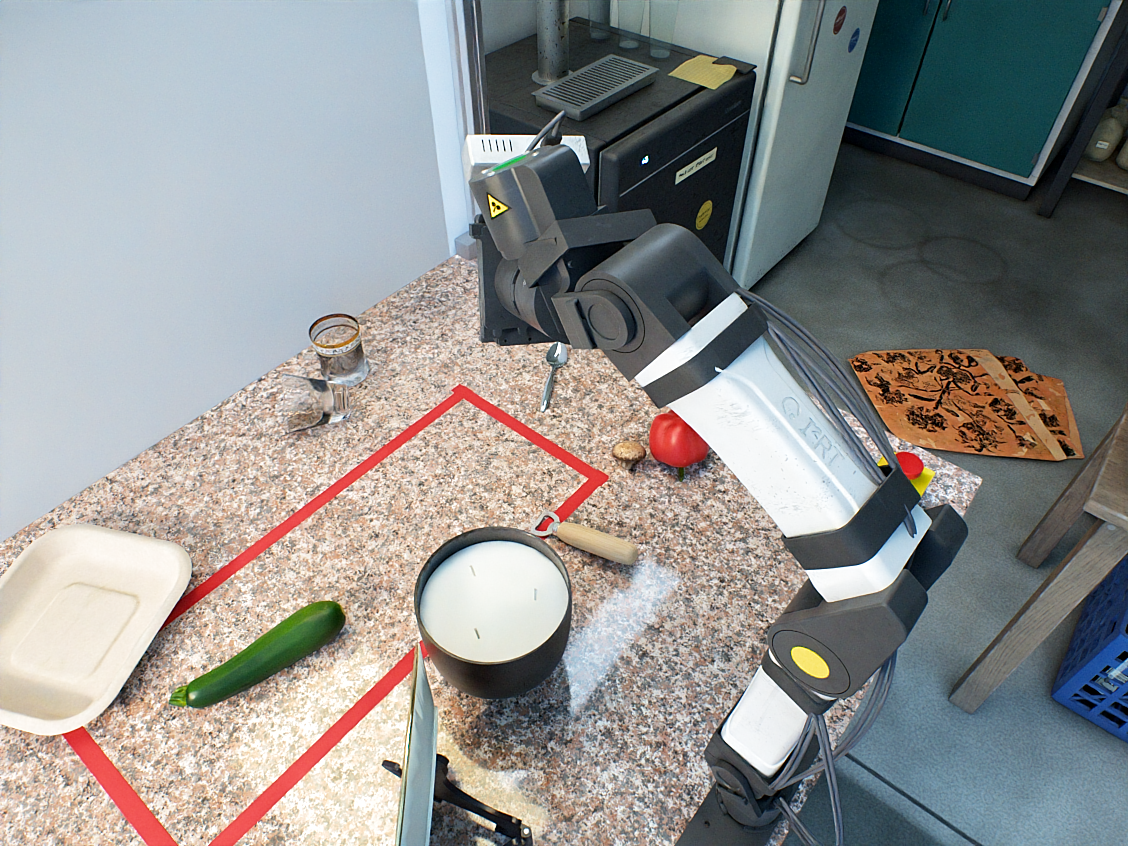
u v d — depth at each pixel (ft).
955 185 10.839
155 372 3.452
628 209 5.724
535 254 1.501
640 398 3.856
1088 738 5.412
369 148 3.821
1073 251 9.703
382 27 3.547
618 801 2.532
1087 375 8.077
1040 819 5.039
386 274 4.336
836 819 1.738
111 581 3.100
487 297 1.879
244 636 2.941
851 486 1.392
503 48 6.628
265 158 3.389
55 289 2.932
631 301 1.369
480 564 2.693
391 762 2.463
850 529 1.350
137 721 2.707
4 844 2.422
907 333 8.545
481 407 3.807
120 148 2.880
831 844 4.942
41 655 2.864
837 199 10.545
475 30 3.843
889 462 1.420
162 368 3.472
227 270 3.503
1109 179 9.774
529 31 6.977
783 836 2.457
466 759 2.625
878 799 5.134
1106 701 5.260
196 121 3.064
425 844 1.820
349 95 3.581
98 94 2.731
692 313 1.468
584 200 1.503
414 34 3.709
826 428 1.428
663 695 2.786
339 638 2.938
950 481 3.488
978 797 5.139
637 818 2.495
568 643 2.928
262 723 2.707
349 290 4.168
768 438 1.381
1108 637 5.038
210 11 2.904
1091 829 4.993
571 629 2.969
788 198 8.340
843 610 1.402
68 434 3.254
